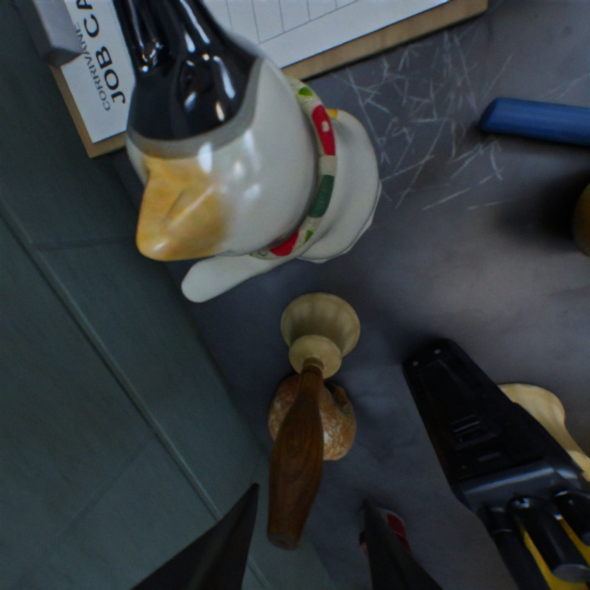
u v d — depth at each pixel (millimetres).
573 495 95
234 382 274
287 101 60
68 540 167
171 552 233
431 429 148
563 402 199
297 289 211
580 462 157
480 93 137
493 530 104
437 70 137
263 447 310
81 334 206
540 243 159
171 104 52
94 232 240
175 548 237
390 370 223
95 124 187
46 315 187
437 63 136
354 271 194
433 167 156
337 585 610
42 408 171
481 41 129
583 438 208
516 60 129
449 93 140
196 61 50
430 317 195
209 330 252
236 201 61
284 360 246
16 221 184
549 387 197
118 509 200
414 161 157
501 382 204
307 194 81
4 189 182
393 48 138
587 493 95
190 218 54
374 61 142
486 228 163
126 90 172
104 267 240
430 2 124
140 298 271
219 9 143
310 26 138
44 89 228
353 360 228
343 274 197
